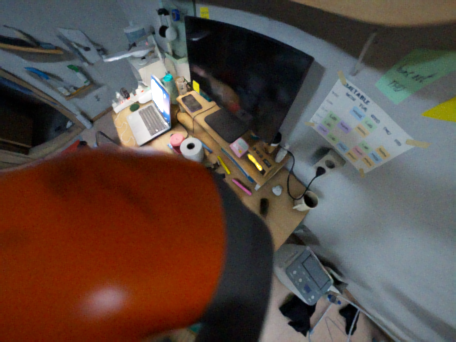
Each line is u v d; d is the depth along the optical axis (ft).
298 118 1.615
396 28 0.572
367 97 0.883
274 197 2.135
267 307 0.220
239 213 0.284
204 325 0.264
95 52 3.804
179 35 2.190
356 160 1.299
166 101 2.192
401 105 0.705
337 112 1.189
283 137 2.026
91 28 3.430
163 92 2.154
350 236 2.011
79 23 3.283
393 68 0.637
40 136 5.176
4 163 4.182
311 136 1.621
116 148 0.189
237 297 0.223
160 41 3.013
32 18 3.028
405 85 0.639
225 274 0.204
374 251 1.664
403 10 0.304
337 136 1.338
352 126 1.144
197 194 0.212
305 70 0.873
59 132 5.355
